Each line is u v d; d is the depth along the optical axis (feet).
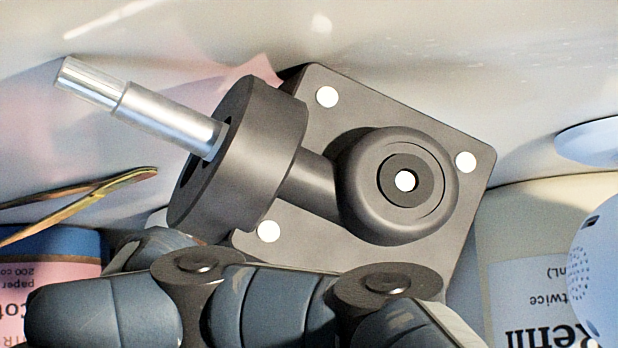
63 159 1.427
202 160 1.115
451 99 1.287
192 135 1.078
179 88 1.187
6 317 1.738
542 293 1.663
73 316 0.797
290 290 0.786
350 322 0.763
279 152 1.068
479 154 1.161
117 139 1.356
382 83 1.215
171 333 0.808
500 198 1.711
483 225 1.731
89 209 1.710
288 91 1.139
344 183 1.082
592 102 1.335
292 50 1.098
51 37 1.025
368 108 1.138
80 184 1.557
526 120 1.391
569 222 1.666
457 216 1.143
